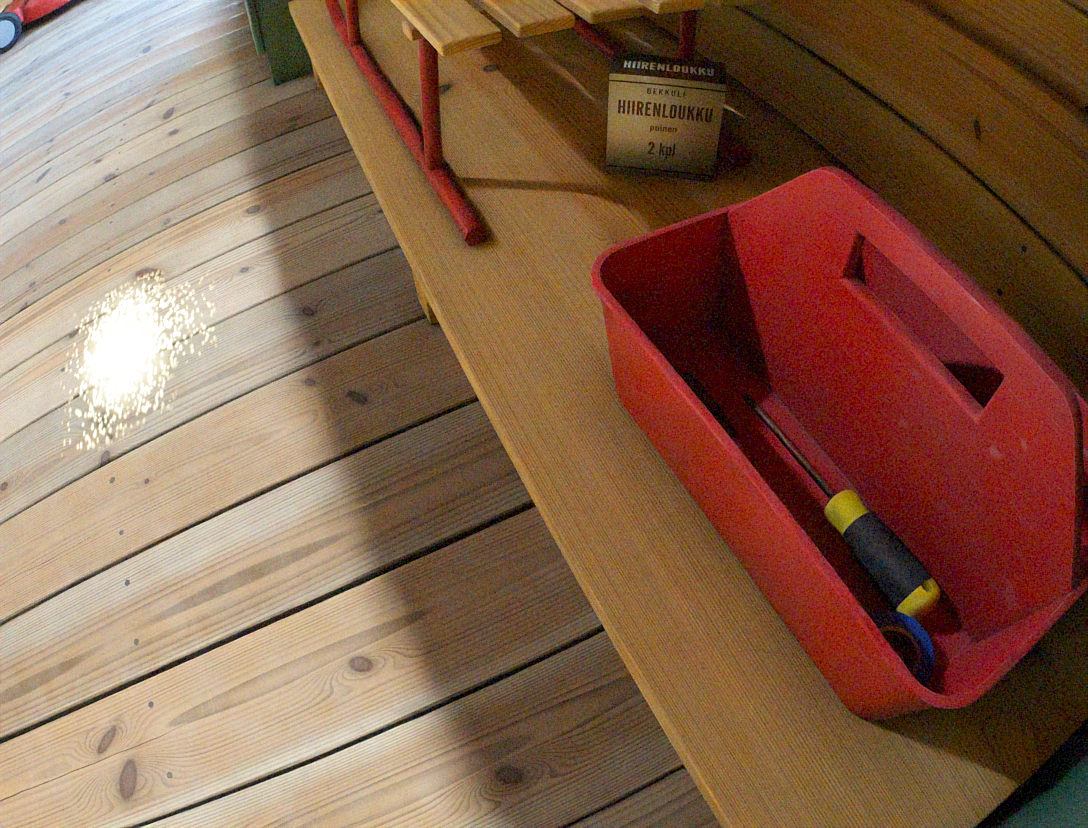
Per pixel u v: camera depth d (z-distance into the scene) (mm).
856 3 584
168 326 830
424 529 696
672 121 649
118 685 583
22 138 1203
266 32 1072
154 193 1001
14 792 495
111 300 862
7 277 910
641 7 528
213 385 781
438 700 608
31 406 758
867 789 405
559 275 623
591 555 486
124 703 573
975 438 382
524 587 670
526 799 566
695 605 470
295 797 549
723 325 580
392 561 676
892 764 414
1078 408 311
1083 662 448
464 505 711
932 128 589
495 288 613
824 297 451
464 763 580
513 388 556
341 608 648
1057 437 323
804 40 680
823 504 510
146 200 992
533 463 522
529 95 796
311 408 767
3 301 873
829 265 432
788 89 829
